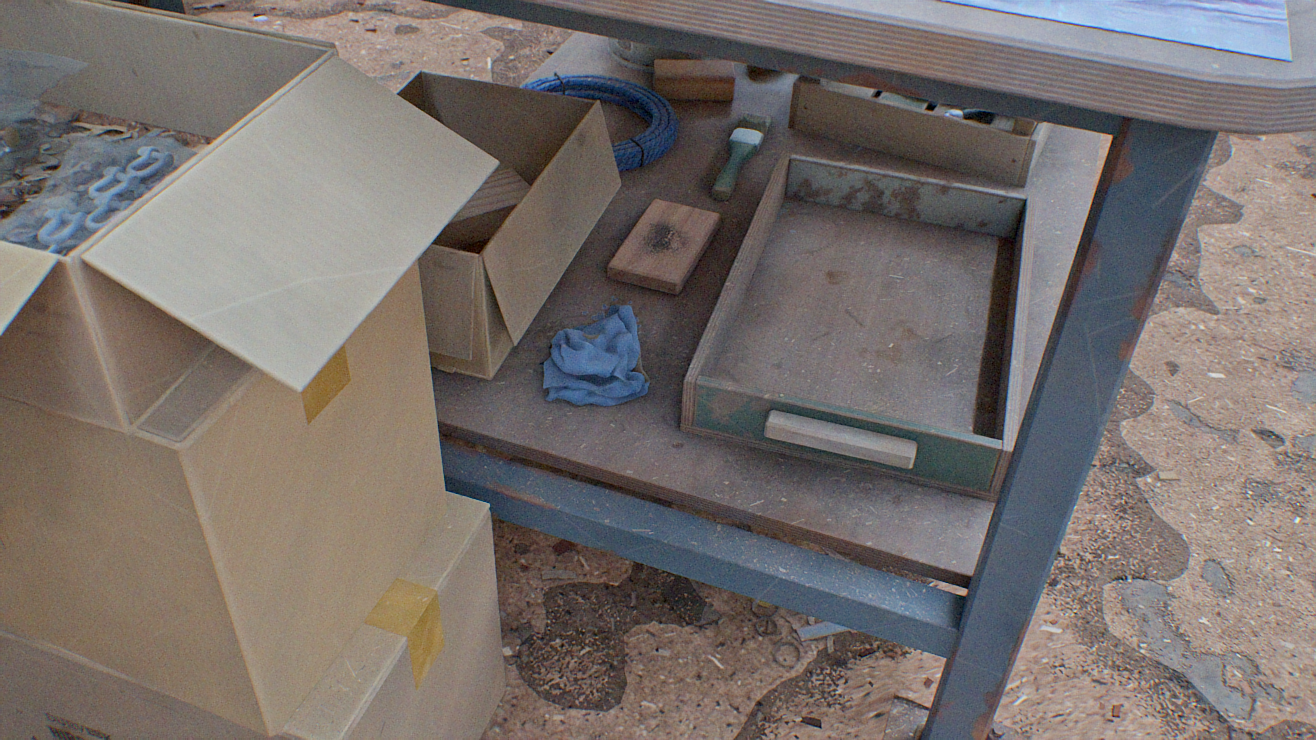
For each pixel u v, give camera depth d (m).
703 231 1.343
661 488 1.063
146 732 0.905
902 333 1.229
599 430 1.113
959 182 1.378
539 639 1.216
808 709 1.157
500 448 1.109
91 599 0.792
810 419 1.054
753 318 1.240
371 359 0.795
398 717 0.910
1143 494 1.407
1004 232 1.368
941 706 1.029
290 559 0.768
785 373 1.173
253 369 0.676
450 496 0.998
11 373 0.628
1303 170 2.017
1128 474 1.432
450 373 1.169
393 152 0.703
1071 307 0.745
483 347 1.136
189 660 0.790
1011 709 1.165
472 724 1.089
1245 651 1.235
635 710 1.155
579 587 1.270
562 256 1.216
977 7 0.610
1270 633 1.254
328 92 0.708
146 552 0.720
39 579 0.806
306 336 0.592
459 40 2.291
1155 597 1.287
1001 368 1.190
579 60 1.711
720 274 1.314
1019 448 0.831
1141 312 0.730
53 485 0.715
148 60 0.789
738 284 1.204
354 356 0.773
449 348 1.116
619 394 1.138
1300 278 1.767
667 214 1.368
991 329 1.239
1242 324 1.673
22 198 0.739
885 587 1.003
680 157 1.508
